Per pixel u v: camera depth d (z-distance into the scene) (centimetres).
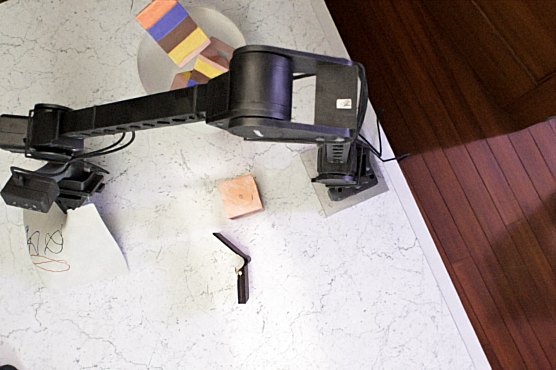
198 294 99.1
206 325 98.4
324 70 49.0
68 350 97.9
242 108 45.4
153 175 101.7
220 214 100.8
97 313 98.7
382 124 177.8
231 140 102.5
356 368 97.5
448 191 175.2
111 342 98.1
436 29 181.6
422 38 181.3
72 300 99.0
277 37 104.9
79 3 105.7
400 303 98.9
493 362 168.9
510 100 170.6
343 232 100.4
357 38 181.3
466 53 177.0
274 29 105.0
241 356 97.8
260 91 45.2
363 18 182.1
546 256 172.7
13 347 98.0
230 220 100.7
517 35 148.9
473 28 164.2
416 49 180.8
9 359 97.8
